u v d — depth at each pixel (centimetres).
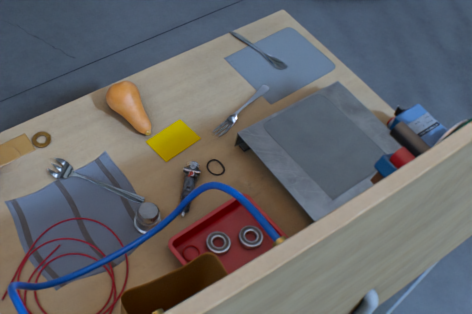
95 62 252.0
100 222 108.5
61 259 104.2
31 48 257.2
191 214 109.9
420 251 82.9
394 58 254.1
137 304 86.7
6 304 99.0
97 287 101.1
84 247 105.7
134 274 102.6
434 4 276.8
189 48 257.2
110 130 122.0
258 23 141.9
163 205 111.1
